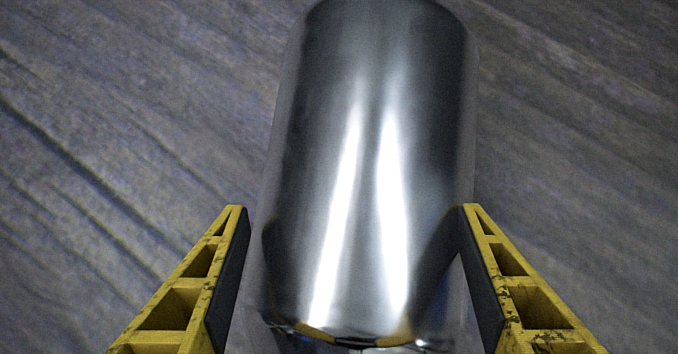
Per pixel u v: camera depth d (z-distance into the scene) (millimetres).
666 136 221
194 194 223
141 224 220
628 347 194
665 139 220
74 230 220
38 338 206
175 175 226
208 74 242
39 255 217
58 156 232
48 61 249
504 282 85
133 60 247
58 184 228
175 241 217
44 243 219
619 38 238
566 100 229
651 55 234
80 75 245
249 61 243
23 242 220
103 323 207
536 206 214
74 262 216
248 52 245
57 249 218
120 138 233
